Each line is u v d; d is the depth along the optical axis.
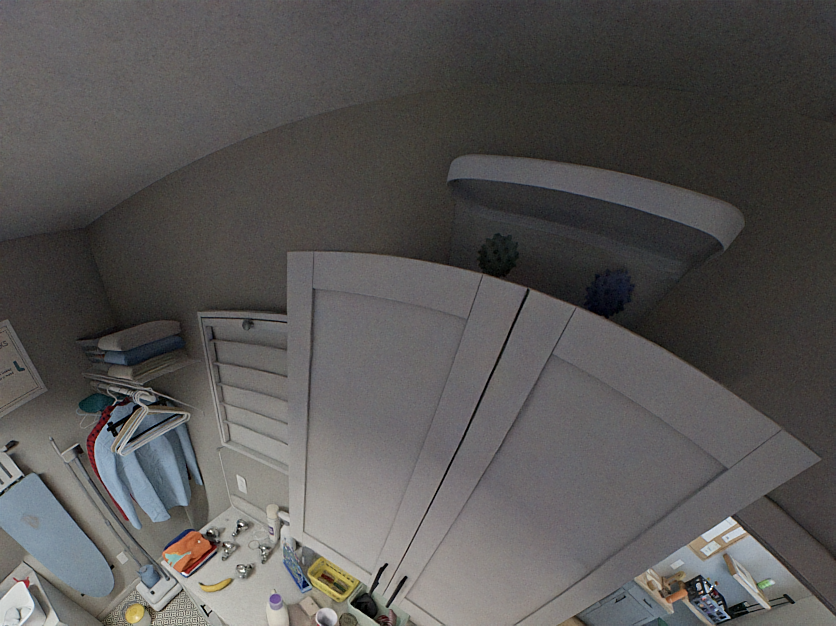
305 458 0.621
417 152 0.183
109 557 1.970
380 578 0.781
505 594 0.524
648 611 1.701
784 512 0.175
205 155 0.274
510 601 0.526
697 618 1.548
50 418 1.027
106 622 2.237
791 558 0.189
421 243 0.304
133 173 0.291
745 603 1.133
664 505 0.209
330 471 0.614
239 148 0.251
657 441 0.177
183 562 1.328
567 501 0.314
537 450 0.299
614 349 0.151
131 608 2.067
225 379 0.915
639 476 0.216
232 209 0.374
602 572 0.328
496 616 0.584
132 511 1.408
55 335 0.778
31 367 0.783
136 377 0.790
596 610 2.155
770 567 0.894
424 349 0.296
